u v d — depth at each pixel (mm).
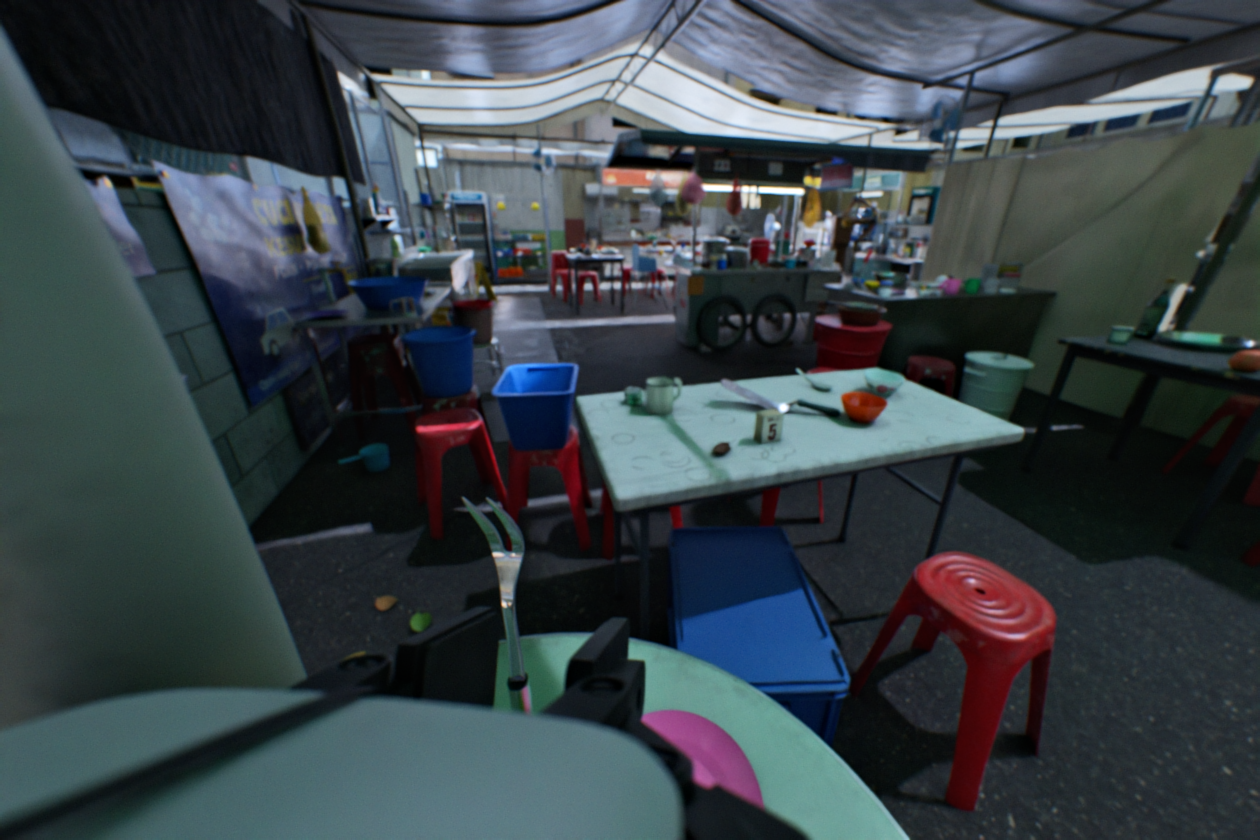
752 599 1278
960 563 1232
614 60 5272
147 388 88
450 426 1966
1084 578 1847
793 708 1076
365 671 100
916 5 3271
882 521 2162
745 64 4764
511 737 62
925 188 9280
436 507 1954
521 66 4328
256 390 2163
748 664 1090
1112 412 3331
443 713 68
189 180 1921
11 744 62
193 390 1813
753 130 7085
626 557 1908
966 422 1354
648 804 52
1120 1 3081
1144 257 3103
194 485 96
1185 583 1849
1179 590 1813
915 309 3200
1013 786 1171
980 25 3386
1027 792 1162
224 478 105
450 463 2591
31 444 77
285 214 2605
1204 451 2904
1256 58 4026
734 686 579
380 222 4429
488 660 140
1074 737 1288
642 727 92
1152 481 2555
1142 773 1223
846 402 1316
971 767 1093
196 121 1953
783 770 492
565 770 55
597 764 57
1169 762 1253
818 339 3035
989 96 4938
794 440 1225
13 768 55
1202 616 1703
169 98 1826
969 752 1087
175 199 1820
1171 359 2010
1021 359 3159
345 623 1575
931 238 4527
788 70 4629
